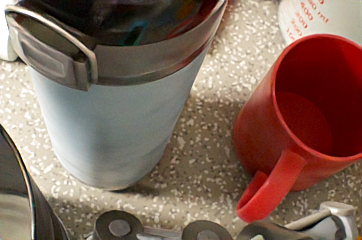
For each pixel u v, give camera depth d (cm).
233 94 40.6
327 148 39.9
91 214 36.5
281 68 35.6
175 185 37.9
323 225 11.8
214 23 17.5
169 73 18.4
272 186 30.2
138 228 12.6
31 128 37.7
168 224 37.0
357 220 38.8
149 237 12.4
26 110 38.1
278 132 30.7
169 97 21.2
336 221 11.9
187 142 39.0
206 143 39.1
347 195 39.3
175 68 18.3
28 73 39.0
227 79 40.9
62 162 34.2
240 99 40.6
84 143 25.7
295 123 40.1
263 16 43.1
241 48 41.9
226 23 42.4
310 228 11.7
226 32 42.2
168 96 21.0
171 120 25.8
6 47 35.4
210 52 41.4
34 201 16.7
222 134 39.5
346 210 12.0
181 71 19.0
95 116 21.4
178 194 37.7
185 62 18.4
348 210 12.0
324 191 39.2
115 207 36.8
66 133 25.5
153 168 36.4
